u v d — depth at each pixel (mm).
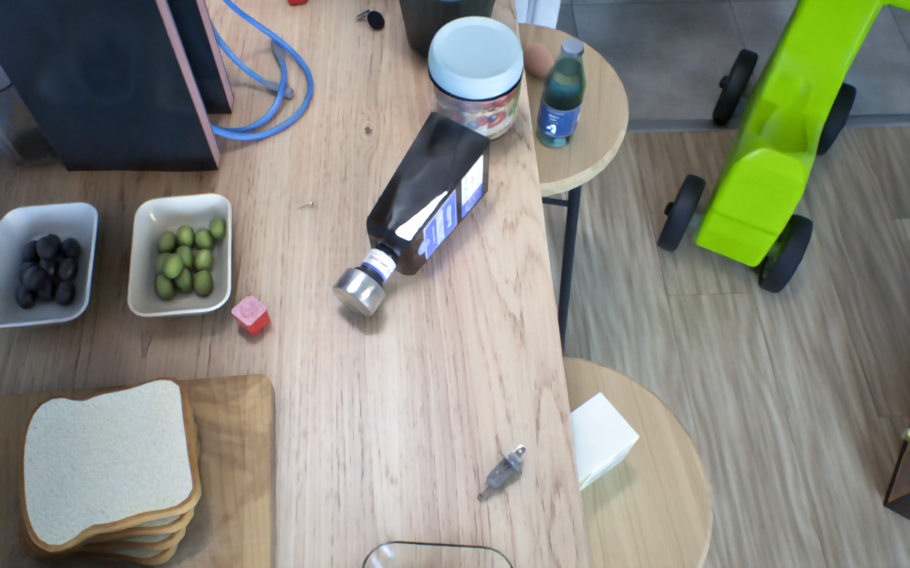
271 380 640
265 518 569
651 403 926
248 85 793
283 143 758
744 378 1656
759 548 1489
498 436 621
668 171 1915
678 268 1783
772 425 1607
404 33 832
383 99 787
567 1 2195
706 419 1611
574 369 945
